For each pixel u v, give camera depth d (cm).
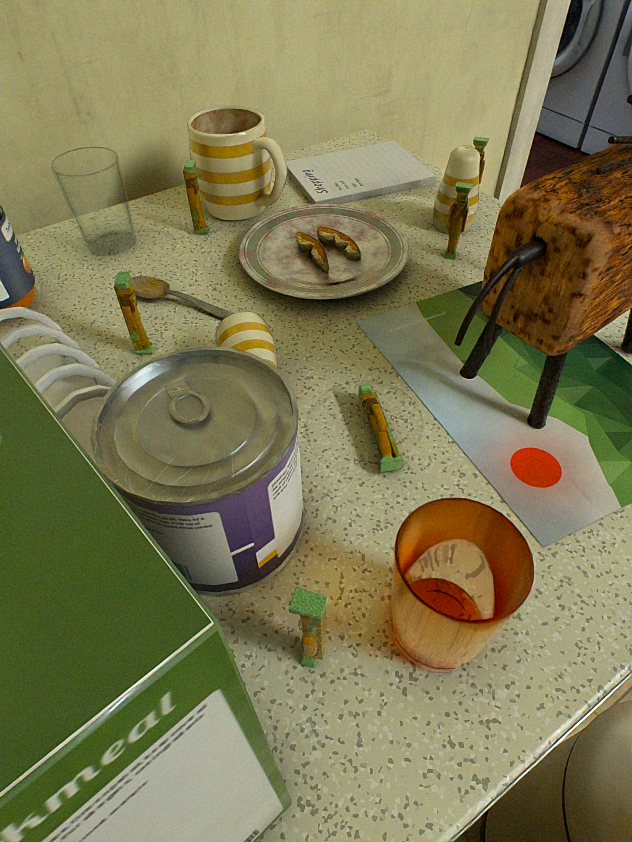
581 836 50.9
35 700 7.6
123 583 8.7
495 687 28.0
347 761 26.0
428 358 43.9
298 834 24.3
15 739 7.3
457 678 28.4
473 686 28.1
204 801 13.8
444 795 25.1
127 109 59.6
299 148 74.4
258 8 60.5
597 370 42.7
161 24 56.4
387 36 71.2
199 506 24.4
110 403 28.2
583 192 30.0
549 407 37.9
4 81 52.1
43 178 59.2
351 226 55.7
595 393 41.1
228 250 54.8
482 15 77.3
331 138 76.2
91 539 9.2
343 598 31.2
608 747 54.5
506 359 43.7
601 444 38.0
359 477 36.6
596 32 208.2
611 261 29.1
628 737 54.9
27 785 7.1
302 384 42.4
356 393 41.7
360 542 33.5
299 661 29.0
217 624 8.4
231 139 51.5
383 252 52.3
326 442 38.6
